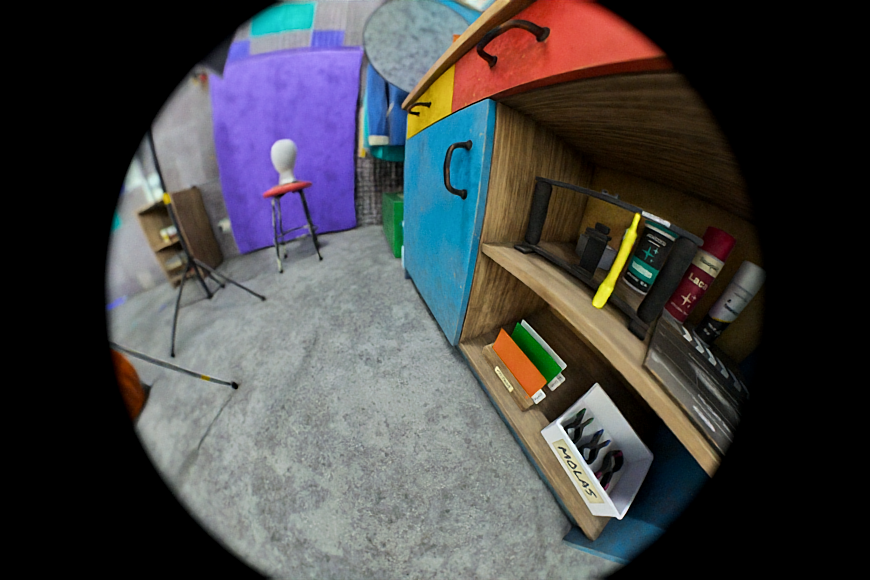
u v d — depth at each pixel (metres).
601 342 0.143
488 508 0.197
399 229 0.984
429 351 0.561
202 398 0.221
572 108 0.121
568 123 0.166
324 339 0.550
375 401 0.407
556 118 0.167
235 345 0.427
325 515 0.148
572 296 0.200
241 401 0.284
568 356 0.443
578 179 0.324
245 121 0.511
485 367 0.424
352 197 1.357
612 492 0.116
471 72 0.163
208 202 0.700
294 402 0.348
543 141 0.236
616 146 0.156
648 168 0.152
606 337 0.139
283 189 0.655
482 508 0.198
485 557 0.105
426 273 0.580
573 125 0.165
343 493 0.200
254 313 0.585
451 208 0.357
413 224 0.614
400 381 0.466
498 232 0.327
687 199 0.124
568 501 0.139
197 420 0.165
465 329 0.464
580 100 0.097
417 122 0.406
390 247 1.217
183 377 0.225
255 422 0.258
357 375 0.463
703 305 0.127
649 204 0.216
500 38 0.087
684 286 0.142
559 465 0.206
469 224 0.312
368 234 1.445
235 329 0.486
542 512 0.166
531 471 0.256
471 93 0.188
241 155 0.653
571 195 0.346
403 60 0.352
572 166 0.293
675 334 0.123
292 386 0.385
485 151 0.224
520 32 0.064
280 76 0.430
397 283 0.860
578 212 0.396
